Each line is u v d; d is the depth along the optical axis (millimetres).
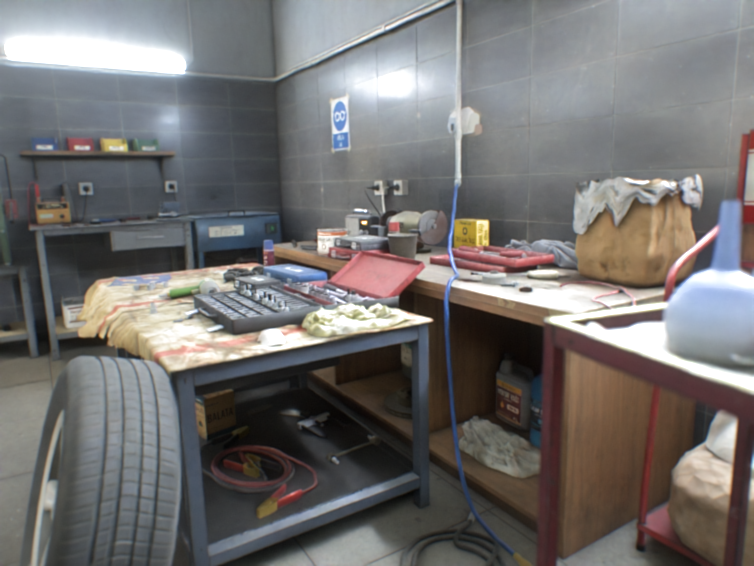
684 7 1788
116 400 1147
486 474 1902
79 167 4002
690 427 1871
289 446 2057
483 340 2311
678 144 1855
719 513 1362
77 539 986
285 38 4444
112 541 1019
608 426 1609
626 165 2025
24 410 2756
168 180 4341
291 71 4292
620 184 1702
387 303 1907
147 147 4039
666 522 1599
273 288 2122
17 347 3874
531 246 2314
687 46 1794
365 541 1684
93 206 4085
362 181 3650
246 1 4485
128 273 4278
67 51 3822
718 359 724
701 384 617
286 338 1581
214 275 2731
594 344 770
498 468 1919
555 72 2245
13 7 3680
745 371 702
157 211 4329
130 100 4120
